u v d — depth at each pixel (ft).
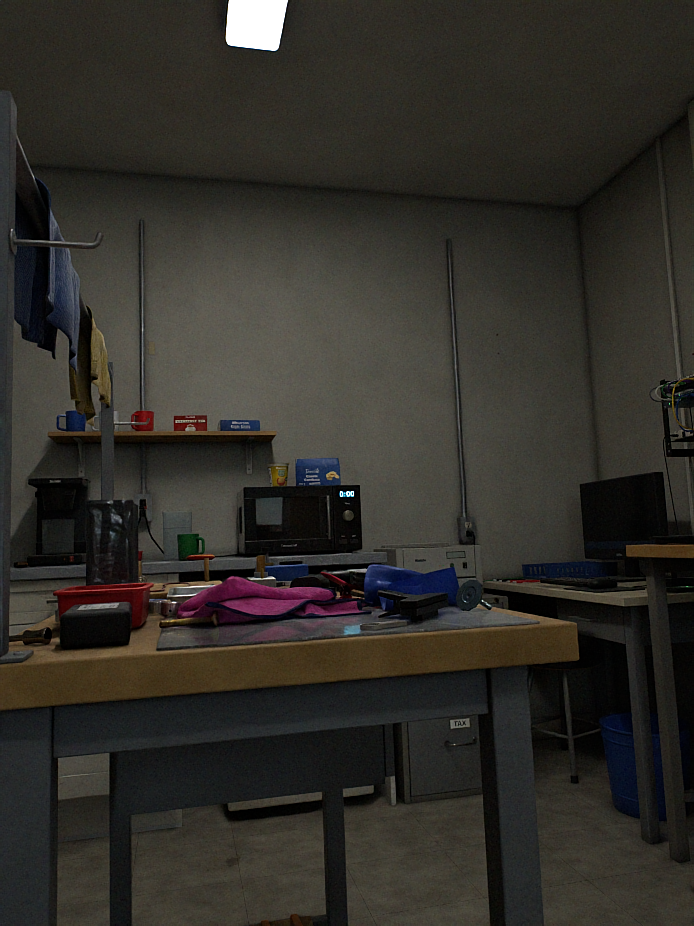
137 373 10.133
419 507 10.859
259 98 8.812
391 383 10.996
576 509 11.464
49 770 1.933
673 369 9.828
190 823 8.057
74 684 1.881
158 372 10.202
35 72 8.172
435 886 6.374
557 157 10.478
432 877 6.545
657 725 8.433
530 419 11.468
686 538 6.436
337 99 8.894
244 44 7.497
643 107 9.322
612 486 9.846
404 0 7.304
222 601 2.746
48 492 8.740
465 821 7.801
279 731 2.107
